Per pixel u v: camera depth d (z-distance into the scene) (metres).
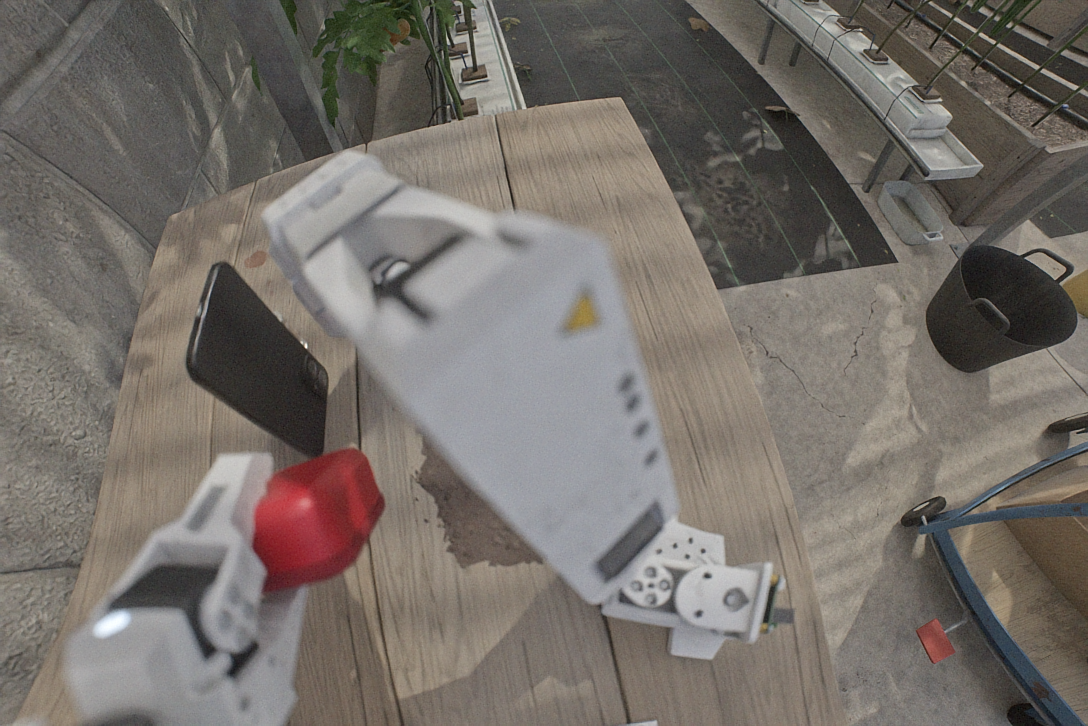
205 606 0.104
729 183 1.574
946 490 1.078
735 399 0.344
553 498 0.128
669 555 0.286
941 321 1.207
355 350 0.378
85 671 0.086
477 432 0.100
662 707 0.255
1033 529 0.791
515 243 0.104
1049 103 1.310
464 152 0.469
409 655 0.276
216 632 0.101
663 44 2.036
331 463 0.198
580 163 0.453
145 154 0.471
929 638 0.786
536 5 2.300
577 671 0.270
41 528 0.302
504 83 1.255
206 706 0.096
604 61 1.954
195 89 0.578
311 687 0.263
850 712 0.863
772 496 0.312
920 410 1.188
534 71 1.929
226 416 0.355
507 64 1.458
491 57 1.334
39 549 0.298
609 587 0.193
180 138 0.541
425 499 0.323
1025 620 0.762
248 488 0.153
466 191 0.443
